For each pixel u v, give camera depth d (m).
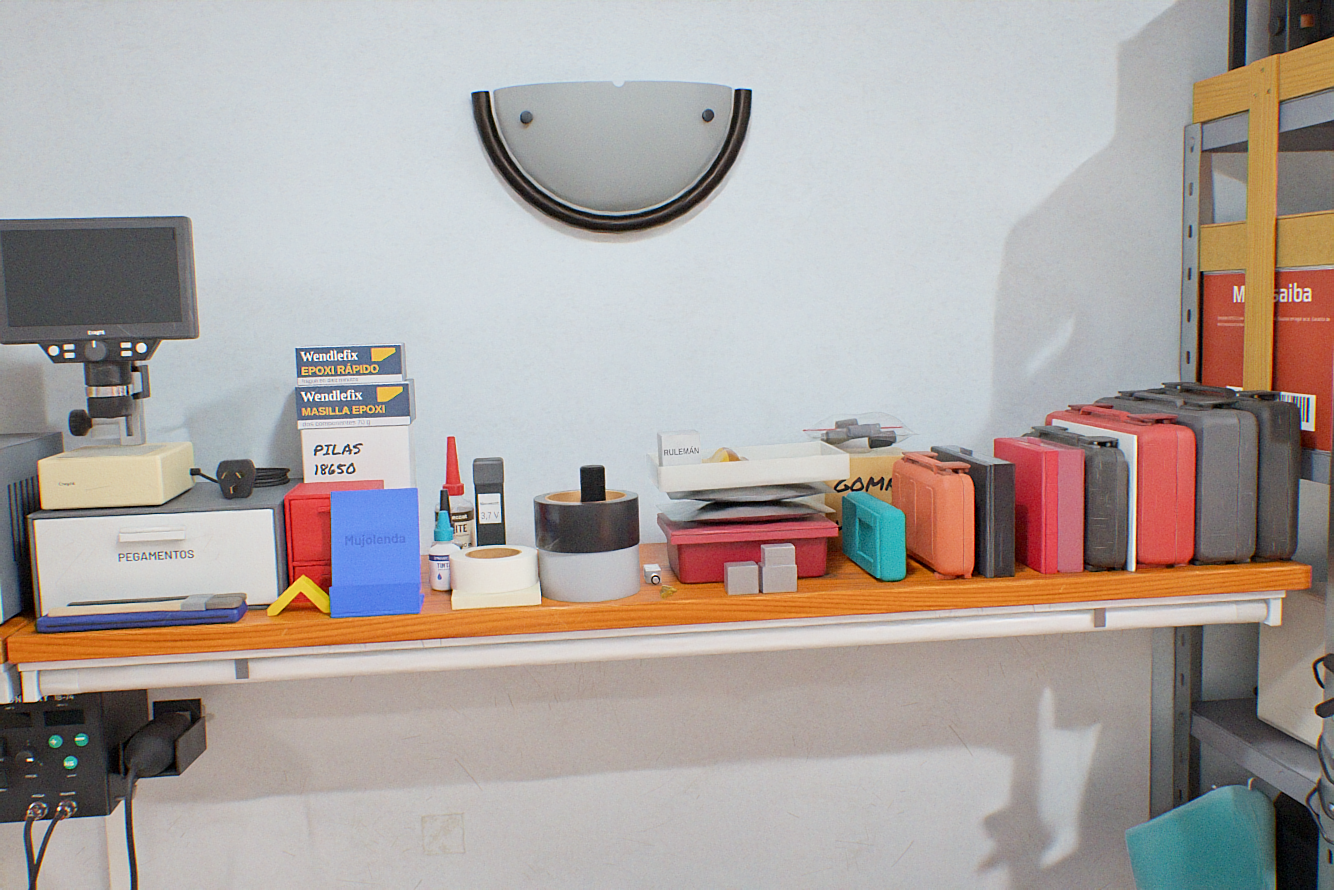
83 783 1.215
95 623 1.143
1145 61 1.505
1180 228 1.532
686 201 1.433
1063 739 1.564
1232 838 1.386
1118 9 1.494
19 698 1.200
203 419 1.421
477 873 1.494
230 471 1.239
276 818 1.459
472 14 1.409
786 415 1.500
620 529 1.206
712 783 1.517
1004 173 1.499
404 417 1.316
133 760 1.184
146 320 1.202
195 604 1.154
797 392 1.498
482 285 1.442
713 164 1.438
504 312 1.448
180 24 1.374
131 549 1.189
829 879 1.548
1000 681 1.546
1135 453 1.254
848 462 1.407
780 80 1.456
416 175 1.420
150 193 1.389
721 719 1.509
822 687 1.520
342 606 1.167
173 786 1.441
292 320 1.421
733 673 1.505
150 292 1.200
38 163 1.372
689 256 1.466
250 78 1.388
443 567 1.264
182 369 1.413
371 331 1.433
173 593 1.198
